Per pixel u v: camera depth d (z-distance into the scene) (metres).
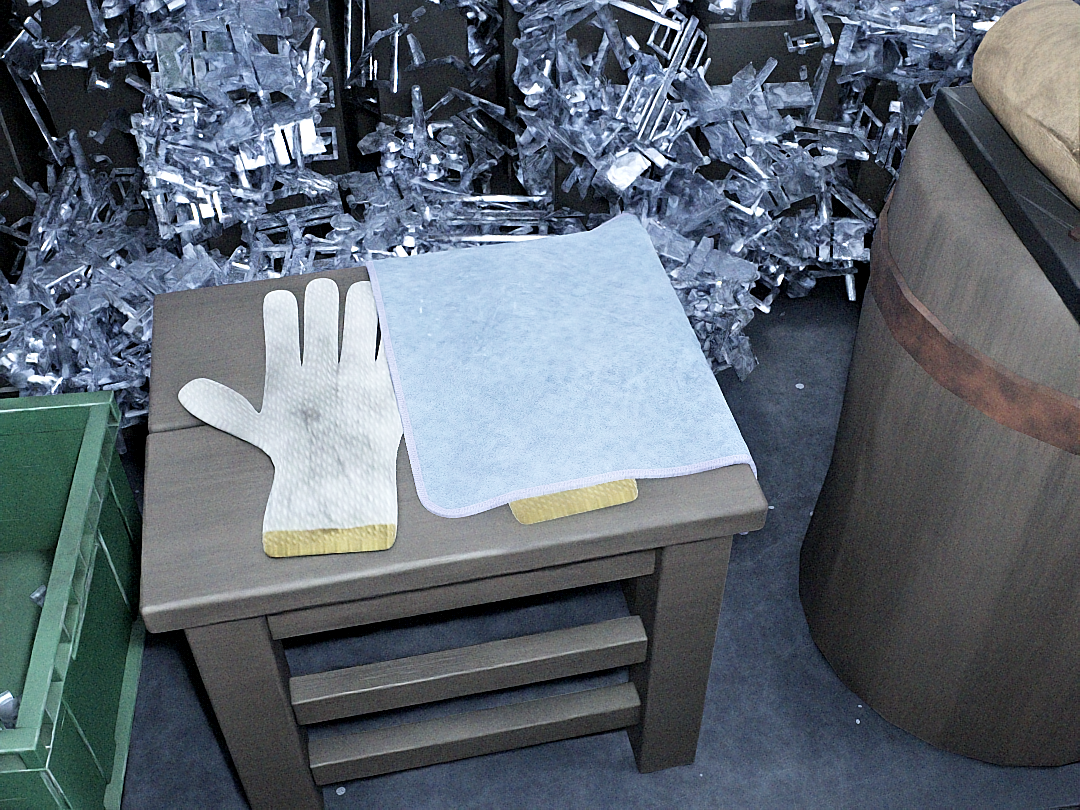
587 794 0.816
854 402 0.777
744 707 0.865
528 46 1.060
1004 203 0.624
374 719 0.860
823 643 0.885
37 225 1.104
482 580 0.649
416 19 1.176
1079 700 0.768
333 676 0.705
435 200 1.069
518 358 0.697
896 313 0.682
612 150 1.032
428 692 0.713
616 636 0.725
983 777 0.821
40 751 0.665
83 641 0.788
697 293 0.995
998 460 0.655
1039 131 0.589
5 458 0.886
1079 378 0.598
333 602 0.604
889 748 0.839
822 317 1.190
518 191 1.292
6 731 0.662
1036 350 0.604
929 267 0.649
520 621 0.923
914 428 0.699
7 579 0.939
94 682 0.804
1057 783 0.817
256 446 0.659
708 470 0.643
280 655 0.680
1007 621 0.729
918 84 1.027
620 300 0.743
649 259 0.775
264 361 0.710
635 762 0.834
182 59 0.956
